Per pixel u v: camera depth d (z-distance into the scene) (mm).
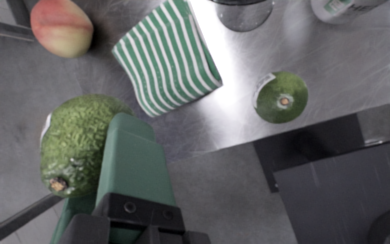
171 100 306
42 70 1442
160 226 70
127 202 69
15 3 1299
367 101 285
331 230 467
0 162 1723
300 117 308
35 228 1038
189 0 301
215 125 338
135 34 317
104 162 93
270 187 1259
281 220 1304
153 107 321
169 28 298
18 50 1448
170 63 309
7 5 1252
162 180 93
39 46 1406
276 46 294
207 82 282
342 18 241
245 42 302
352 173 431
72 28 293
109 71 358
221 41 309
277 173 465
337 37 277
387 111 1055
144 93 318
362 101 286
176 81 296
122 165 85
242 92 318
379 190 427
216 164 1316
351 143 1110
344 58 280
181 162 1366
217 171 1325
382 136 1084
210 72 277
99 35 347
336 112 296
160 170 99
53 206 1152
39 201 1148
